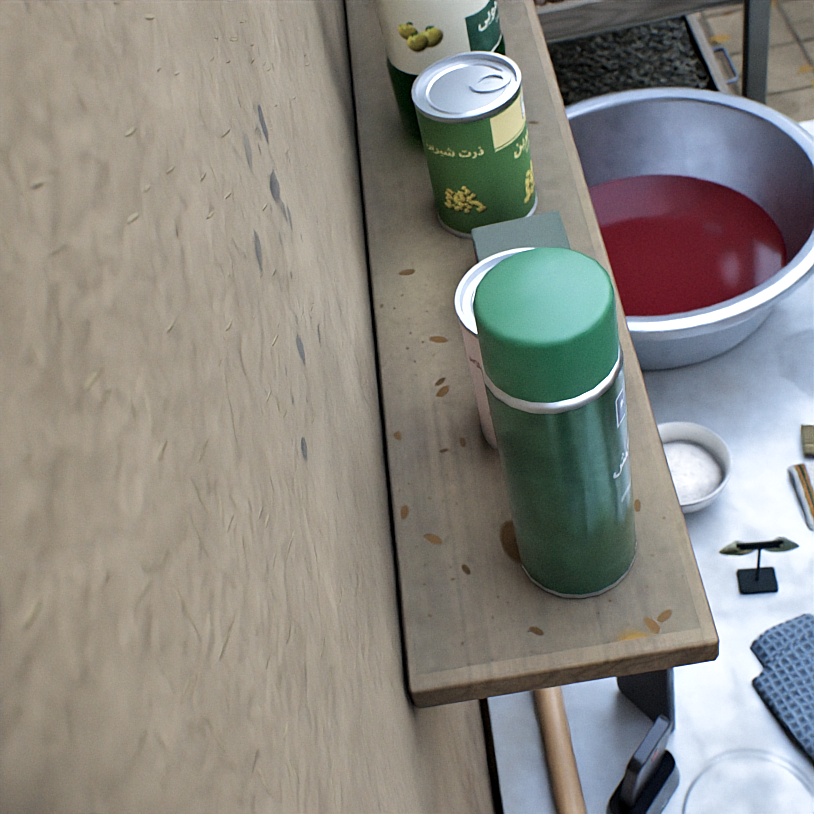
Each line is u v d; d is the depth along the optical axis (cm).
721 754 112.1
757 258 148.0
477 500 71.9
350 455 61.1
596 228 85.5
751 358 142.3
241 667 32.4
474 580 68.3
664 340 130.5
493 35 88.5
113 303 27.2
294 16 72.1
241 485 36.3
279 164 55.5
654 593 65.6
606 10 168.9
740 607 121.5
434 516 71.7
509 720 118.3
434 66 83.3
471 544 69.9
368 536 62.2
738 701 115.2
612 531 62.3
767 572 123.0
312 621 43.3
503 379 54.0
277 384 45.0
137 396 27.7
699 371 142.4
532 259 54.4
